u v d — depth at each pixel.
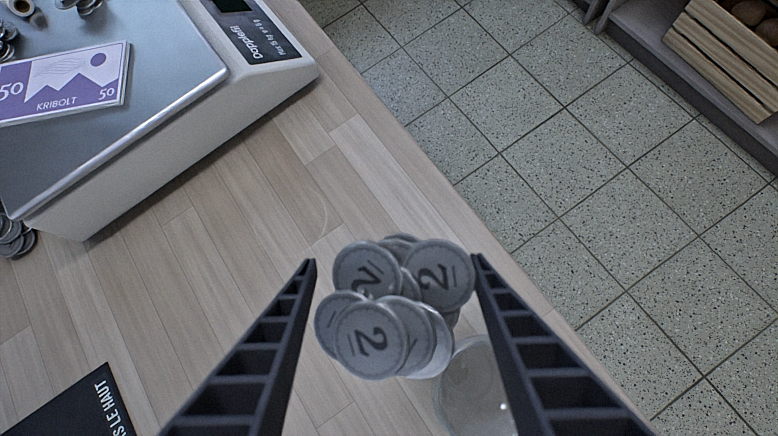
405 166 0.414
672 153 1.313
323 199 0.415
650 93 1.386
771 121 1.194
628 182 1.303
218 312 0.392
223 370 0.098
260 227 0.414
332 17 1.662
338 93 0.452
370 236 0.396
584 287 1.223
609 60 1.444
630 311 1.187
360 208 0.407
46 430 0.377
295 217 0.413
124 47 0.372
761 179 1.253
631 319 1.180
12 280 0.432
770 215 1.218
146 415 0.371
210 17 0.411
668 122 1.347
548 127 1.395
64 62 0.376
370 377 0.130
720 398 1.093
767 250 1.189
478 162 1.389
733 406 1.083
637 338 1.163
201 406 0.091
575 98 1.415
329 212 0.410
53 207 0.363
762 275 1.171
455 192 0.399
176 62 0.366
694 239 1.225
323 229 0.405
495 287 0.133
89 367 0.392
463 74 1.502
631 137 1.347
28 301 0.422
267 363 0.106
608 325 1.183
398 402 0.348
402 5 1.636
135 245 0.426
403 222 0.397
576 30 1.498
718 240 1.215
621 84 1.410
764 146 1.224
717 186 1.263
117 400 0.377
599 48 1.463
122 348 0.394
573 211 1.297
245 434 0.084
